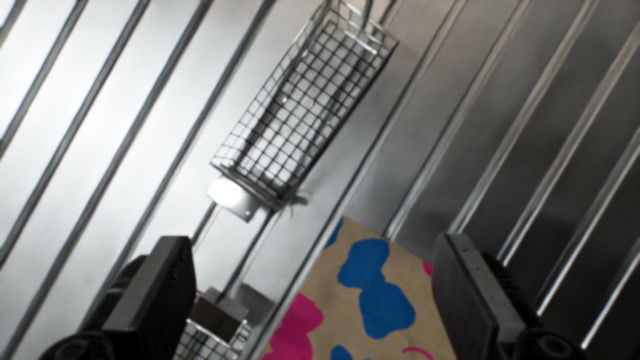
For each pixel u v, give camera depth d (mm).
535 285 378
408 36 376
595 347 378
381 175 379
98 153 384
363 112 378
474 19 374
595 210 382
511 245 384
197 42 380
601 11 371
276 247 383
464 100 388
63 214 386
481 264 98
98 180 385
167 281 97
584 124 379
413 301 380
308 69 378
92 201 391
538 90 386
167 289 97
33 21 383
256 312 384
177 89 381
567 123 374
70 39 383
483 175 389
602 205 377
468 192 377
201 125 394
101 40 382
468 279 93
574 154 375
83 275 387
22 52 384
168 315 97
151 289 90
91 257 387
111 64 392
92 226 386
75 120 387
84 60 383
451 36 375
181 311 107
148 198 384
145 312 84
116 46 384
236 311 337
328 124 377
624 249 375
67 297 388
